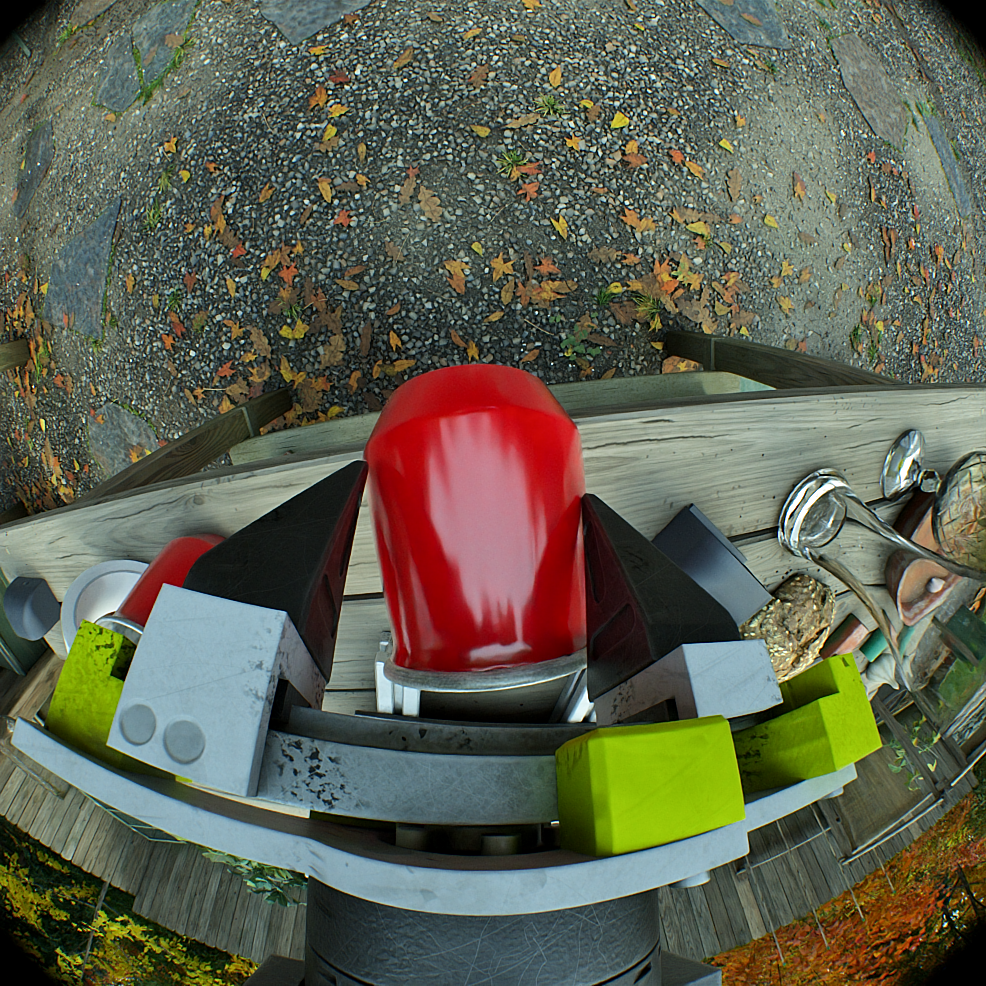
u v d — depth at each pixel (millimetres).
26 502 1038
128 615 137
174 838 2335
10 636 660
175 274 796
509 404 110
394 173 755
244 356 916
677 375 745
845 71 500
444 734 57
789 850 1822
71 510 209
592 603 102
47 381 855
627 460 209
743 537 244
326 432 764
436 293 891
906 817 1604
